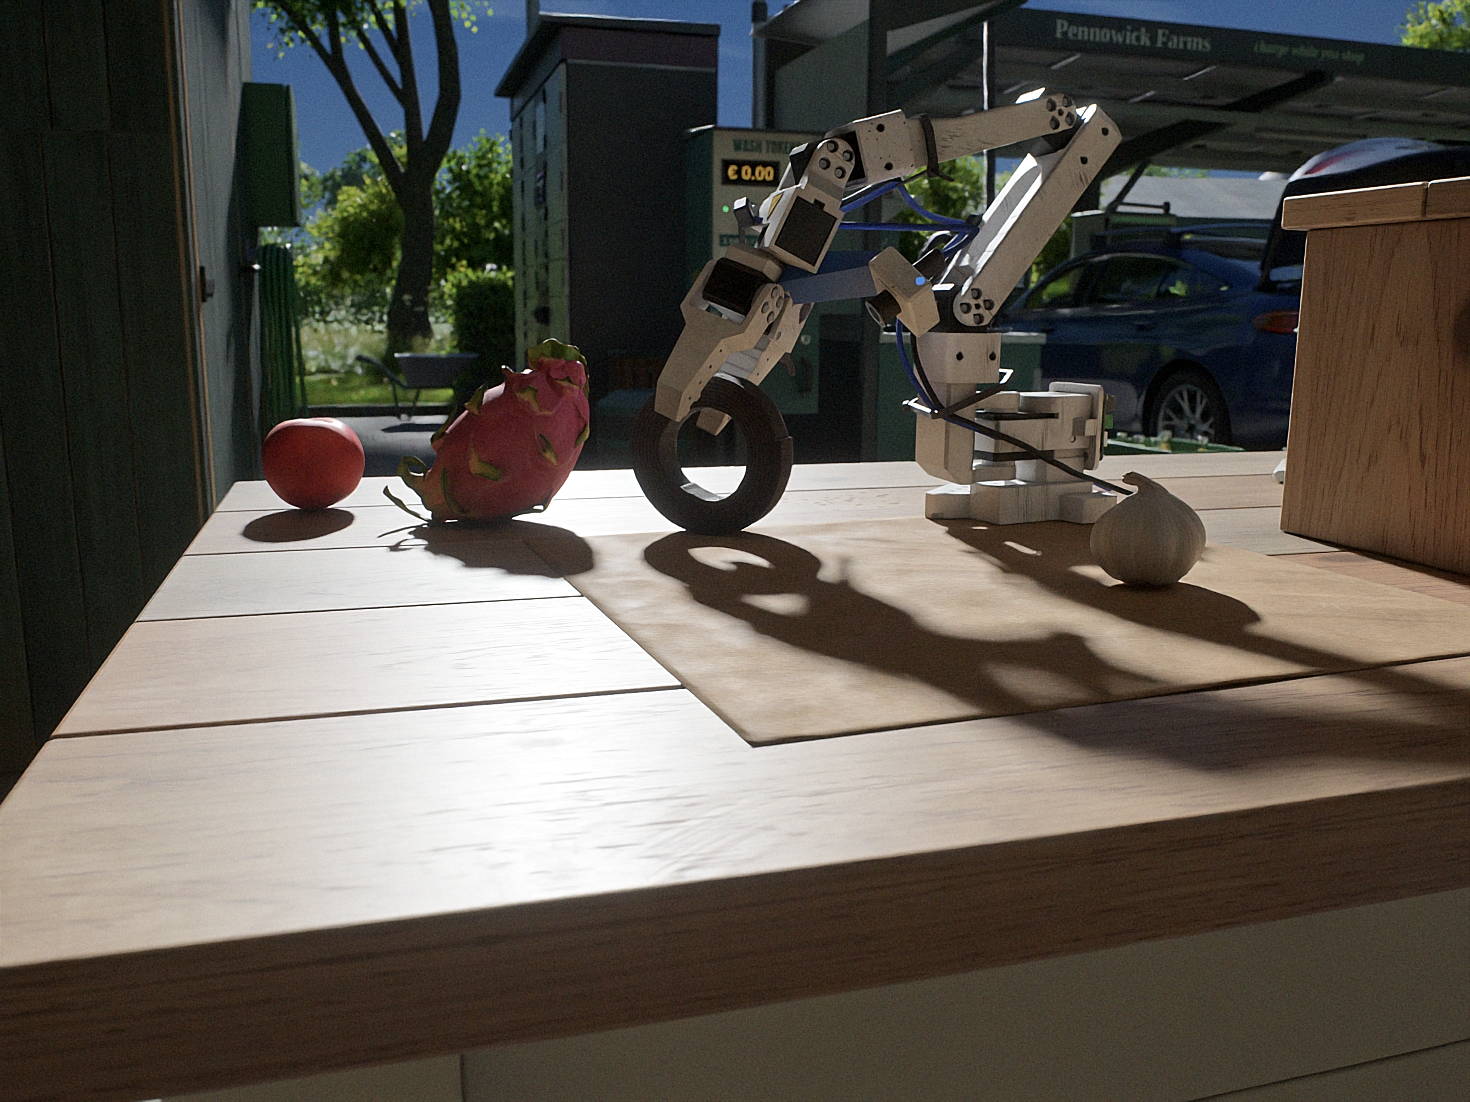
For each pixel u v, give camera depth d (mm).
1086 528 708
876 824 297
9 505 2405
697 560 609
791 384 3897
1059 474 739
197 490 2500
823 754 344
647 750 346
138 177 2359
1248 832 307
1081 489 738
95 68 2302
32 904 252
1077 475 743
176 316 2425
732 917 269
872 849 283
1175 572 542
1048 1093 369
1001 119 665
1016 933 293
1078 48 8416
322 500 737
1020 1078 364
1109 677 417
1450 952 408
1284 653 449
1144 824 299
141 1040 237
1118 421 7258
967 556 624
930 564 603
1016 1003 358
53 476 2416
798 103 4433
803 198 639
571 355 718
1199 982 377
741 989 274
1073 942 298
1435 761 341
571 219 4721
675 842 286
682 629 477
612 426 3820
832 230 646
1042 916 294
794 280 655
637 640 460
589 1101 324
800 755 343
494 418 683
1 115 2272
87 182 2335
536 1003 260
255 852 278
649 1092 328
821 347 4370
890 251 636
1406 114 11092
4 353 2349
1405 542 621
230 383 3002
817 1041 341
